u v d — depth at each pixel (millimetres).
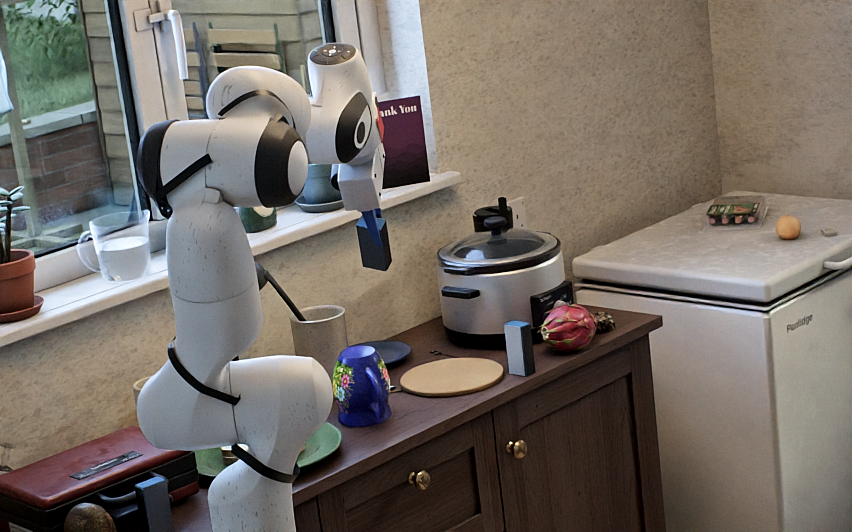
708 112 4524
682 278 3896
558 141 4130
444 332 3768
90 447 3065
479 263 3581
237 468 2531
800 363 3883
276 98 2451
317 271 3645
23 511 2916
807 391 3914
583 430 3610
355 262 3717
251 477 2496
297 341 3478
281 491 2520
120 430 3128
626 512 3738
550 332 3508
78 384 3262
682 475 4045
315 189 3644
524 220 4059
